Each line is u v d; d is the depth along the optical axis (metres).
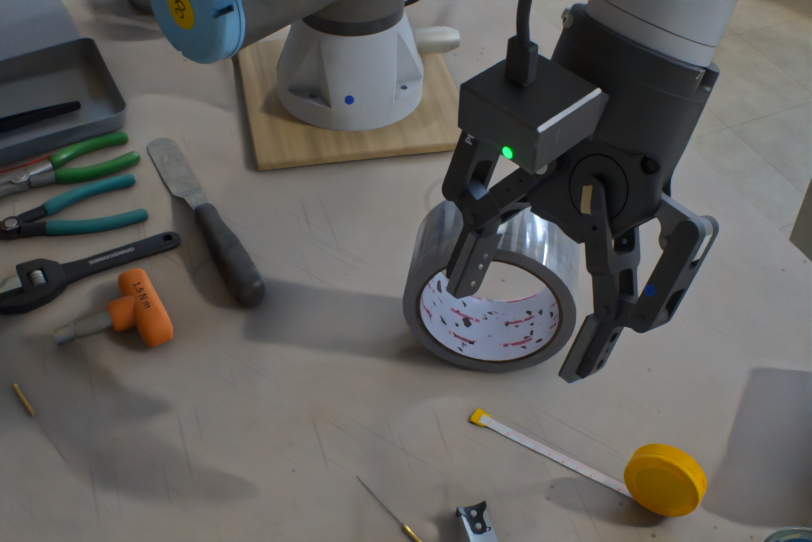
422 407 0.668
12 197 0.803
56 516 0.594
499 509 0.613
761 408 0.674
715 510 0.614
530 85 0.410
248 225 0.788
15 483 0.609
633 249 0.493
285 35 0.986
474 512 0.598
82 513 0.597
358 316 0.724
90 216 0.789
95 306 0.721
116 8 1.020
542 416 0.666
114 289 0.733
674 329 0.725
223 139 0.864
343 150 0.844
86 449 0.631
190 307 0.724
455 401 0.672
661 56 0.428
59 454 0.627
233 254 0.731
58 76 0.925
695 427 0.662
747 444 0.652
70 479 0.614
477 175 0.543
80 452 0.629
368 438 0.649
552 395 0.679
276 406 0.664
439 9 1.032
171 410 0.658
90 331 0.688
